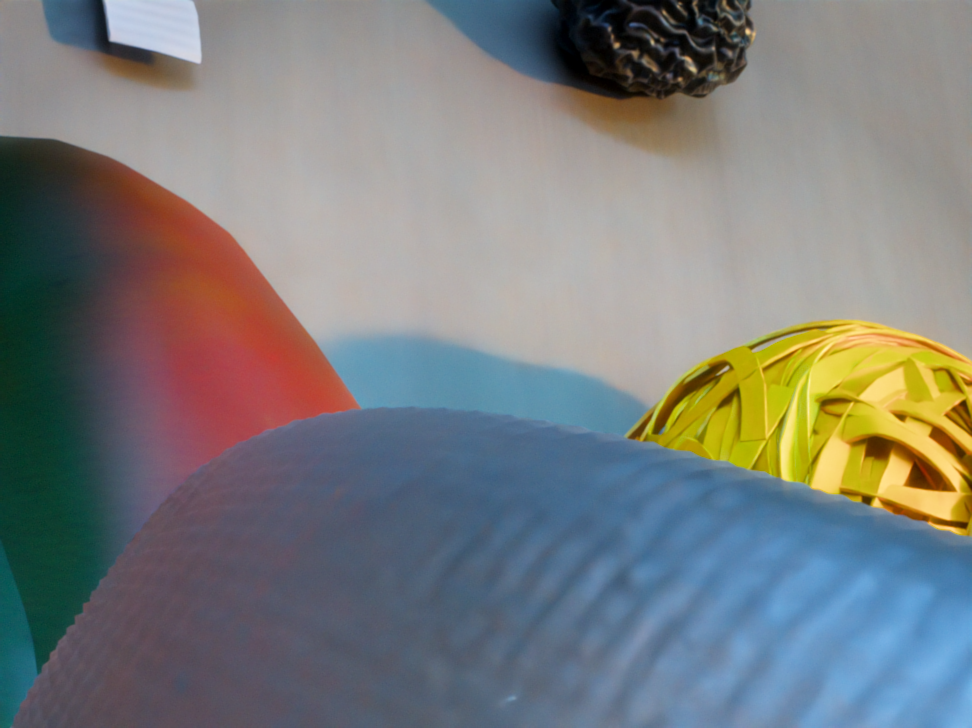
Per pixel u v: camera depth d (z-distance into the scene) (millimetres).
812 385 248
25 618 142
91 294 156
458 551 55
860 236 329
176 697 58
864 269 326
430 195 280
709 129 318
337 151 273
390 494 58
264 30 275
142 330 154
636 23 295
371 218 272
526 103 297
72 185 164
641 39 296
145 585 62
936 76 358
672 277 300
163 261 160
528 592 53
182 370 153
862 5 354
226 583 59
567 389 280
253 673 57
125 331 154
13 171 165
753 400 246
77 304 156
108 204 163
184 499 65
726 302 305
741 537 52
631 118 309
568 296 287
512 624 53
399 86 284
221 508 62
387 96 282
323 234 267
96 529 144
